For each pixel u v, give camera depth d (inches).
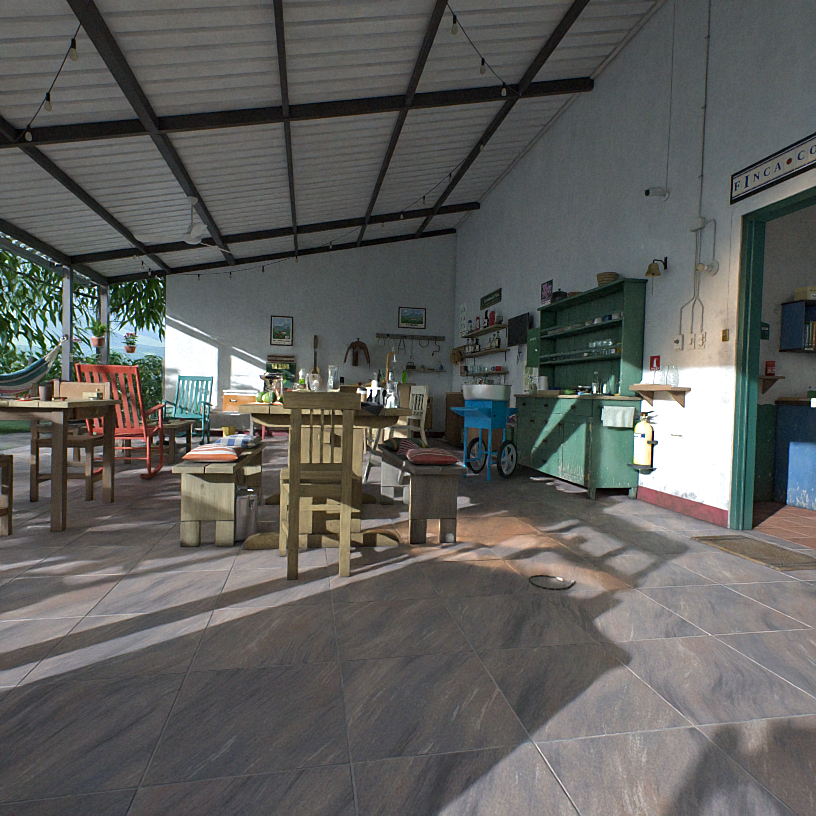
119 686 57.55
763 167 128.24
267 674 60.64
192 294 361.43
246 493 116.54
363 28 153.17
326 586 88.40
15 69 143.07
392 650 67.03
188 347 361.92
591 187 207.49
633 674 62.91
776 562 107.78
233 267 366.08
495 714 54.23
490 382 295.03
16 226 244.43
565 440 186.56
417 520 114.69
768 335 174.07
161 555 102.43
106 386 161.34
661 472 162.99
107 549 105.38
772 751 49.90
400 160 254.09
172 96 167.94
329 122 203.33
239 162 222.39
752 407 135.54
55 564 95.91
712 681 61.92
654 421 166.76
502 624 75.54
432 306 394.31
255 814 40.75
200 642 68.02
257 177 241.65
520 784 44.62
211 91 169.77
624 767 47.06
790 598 89.07
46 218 241.89
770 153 127.25
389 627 73.58
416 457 113.17
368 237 378.57
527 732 51.61
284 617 75.93
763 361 174.83
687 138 155.29
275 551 106.80
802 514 157.27
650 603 84.97
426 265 392.50
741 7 137.15
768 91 128.31
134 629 71.07
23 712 52.70
